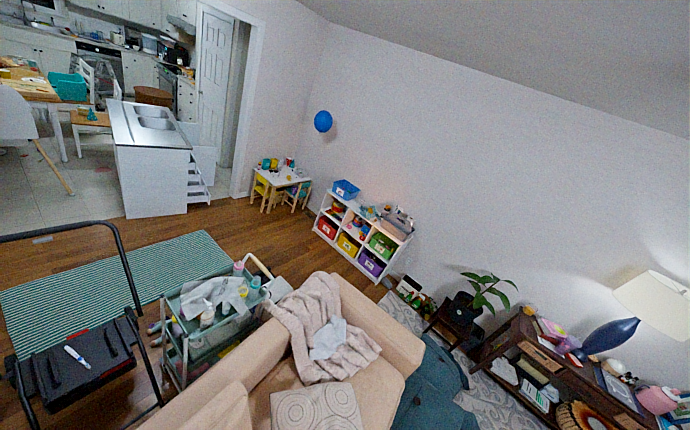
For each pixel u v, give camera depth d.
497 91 2.140
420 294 2.806
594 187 1.909
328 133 3.362
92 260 2.050
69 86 3.118
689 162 1.613
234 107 3.582
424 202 2.759
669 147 1.649
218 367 1.154
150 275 2.108
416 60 2.480
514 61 1.494
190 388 1.059
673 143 1.635
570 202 2.013
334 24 2.942
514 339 2.092
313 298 1.645
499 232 2.374
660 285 1.592
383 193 3.051
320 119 2.891
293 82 3.073
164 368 1.575
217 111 3.750
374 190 3.121
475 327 2.698
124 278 2.011
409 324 2.661
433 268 2.871
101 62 4.189
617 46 0.851
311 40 2.921
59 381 1.050
